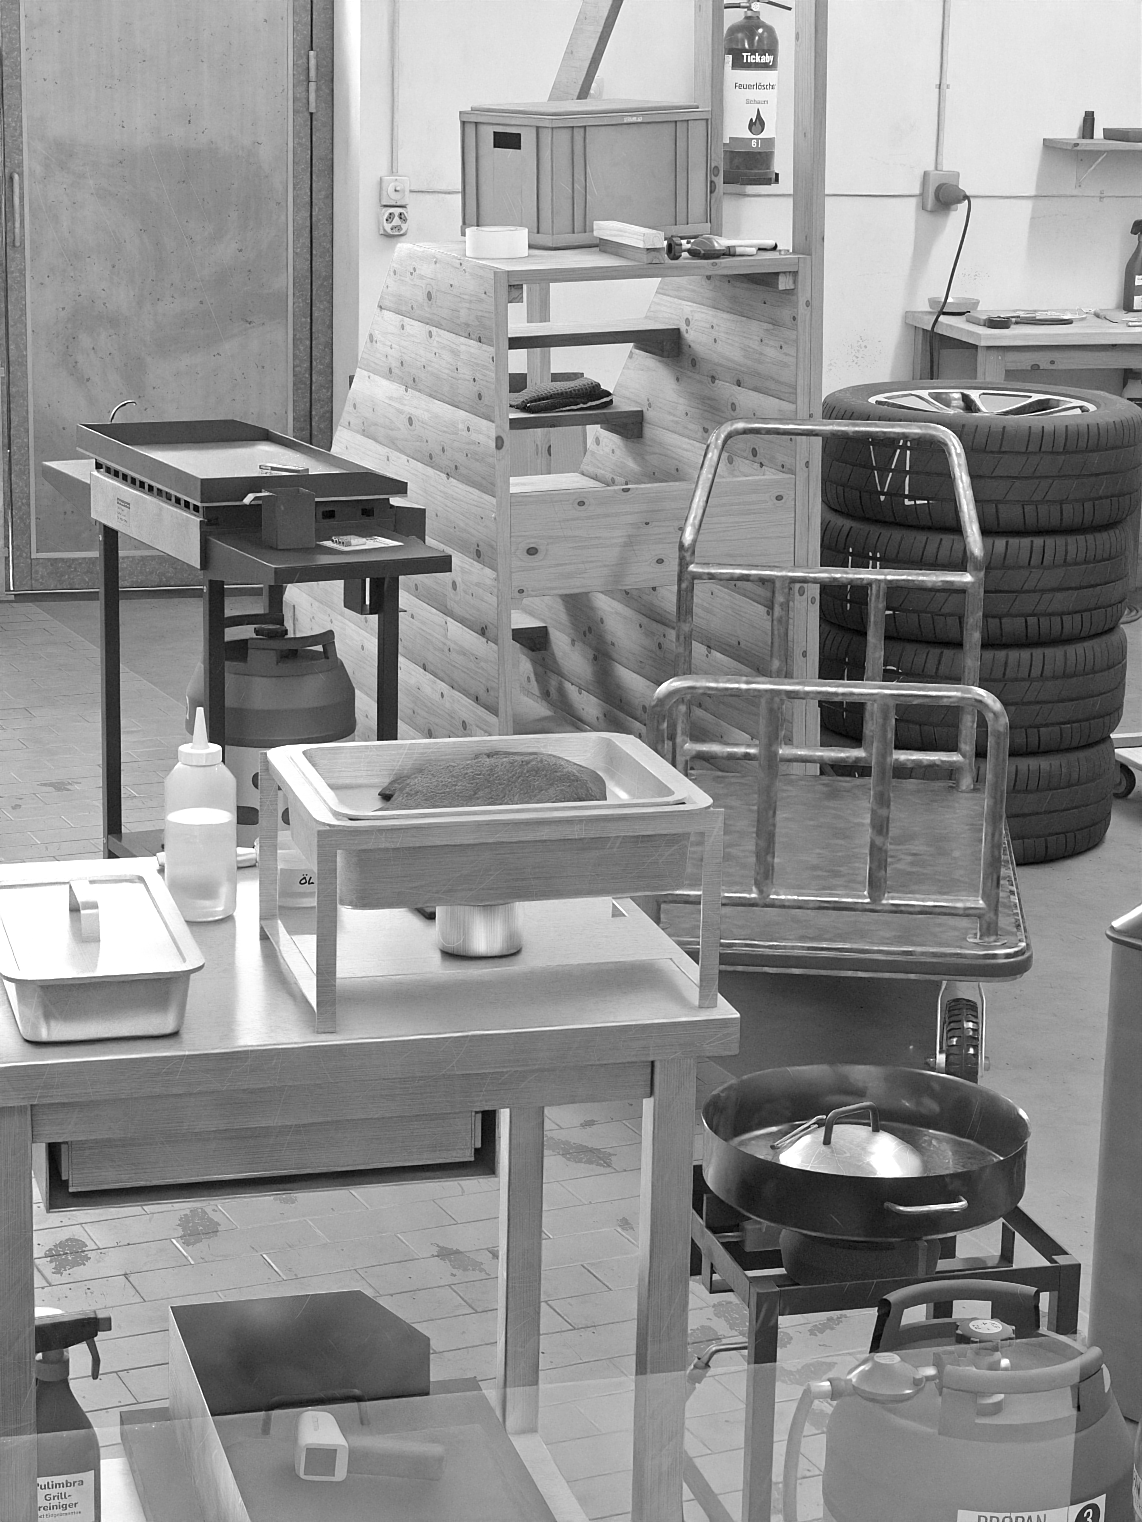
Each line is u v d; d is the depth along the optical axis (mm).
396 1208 4710
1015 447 6333
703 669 6743
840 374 9183
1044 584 6422
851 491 6502
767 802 5030
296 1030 2838
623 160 6319
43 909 2963
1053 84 9144
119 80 8824
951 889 5345
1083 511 6416
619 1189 4801
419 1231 4627
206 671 5618
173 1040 2805
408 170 8721
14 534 9031
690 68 8858
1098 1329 4086
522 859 2856
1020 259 9243
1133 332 8777
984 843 5025
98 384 9005
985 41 9061
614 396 7062
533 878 2865
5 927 2906
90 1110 2813
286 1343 3537
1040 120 9159
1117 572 6554
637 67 8818
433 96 8691
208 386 9087
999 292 9250
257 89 8927
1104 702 6596
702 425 6625
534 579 6082
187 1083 2788
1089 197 9253
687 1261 2990
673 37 8825
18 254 8852
